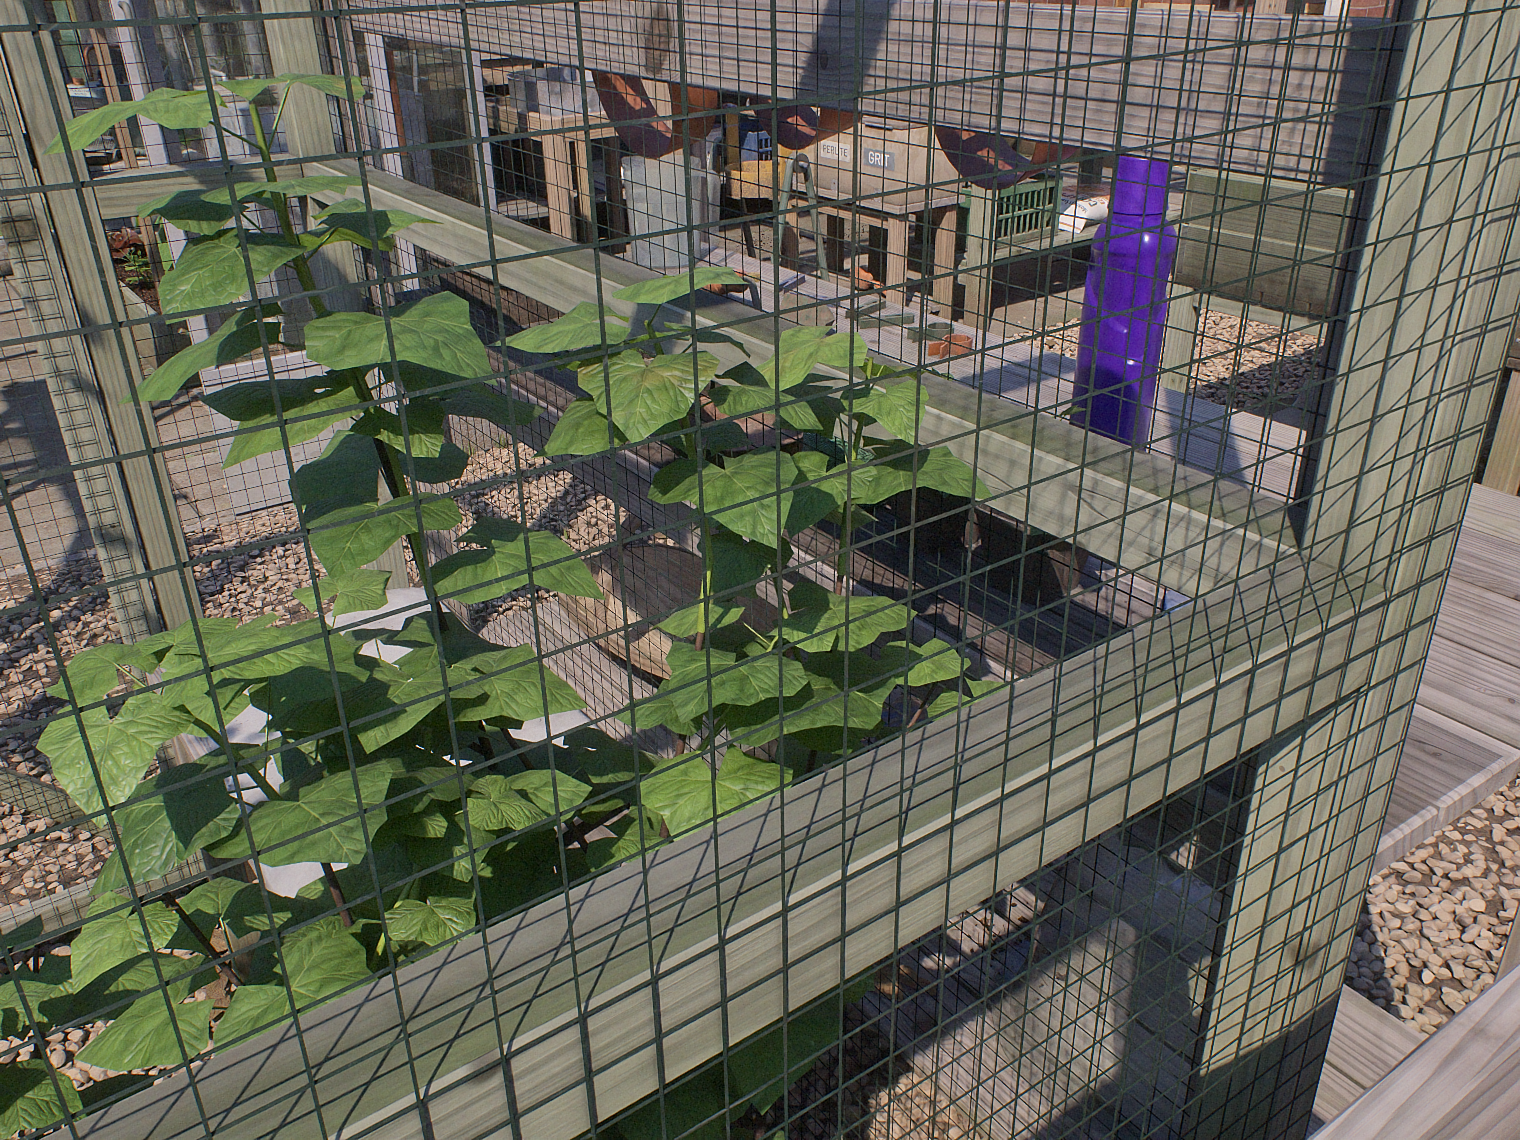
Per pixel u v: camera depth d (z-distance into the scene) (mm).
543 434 1415
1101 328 984
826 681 606
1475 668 838
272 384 226
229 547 2888
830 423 646
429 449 471
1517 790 2015
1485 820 1956
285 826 444
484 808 518
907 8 778
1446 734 773
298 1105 310
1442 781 732
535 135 237
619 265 1048
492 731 688
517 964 349
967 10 688
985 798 411
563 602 1821
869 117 3785
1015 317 4375
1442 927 1759
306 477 541
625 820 650
